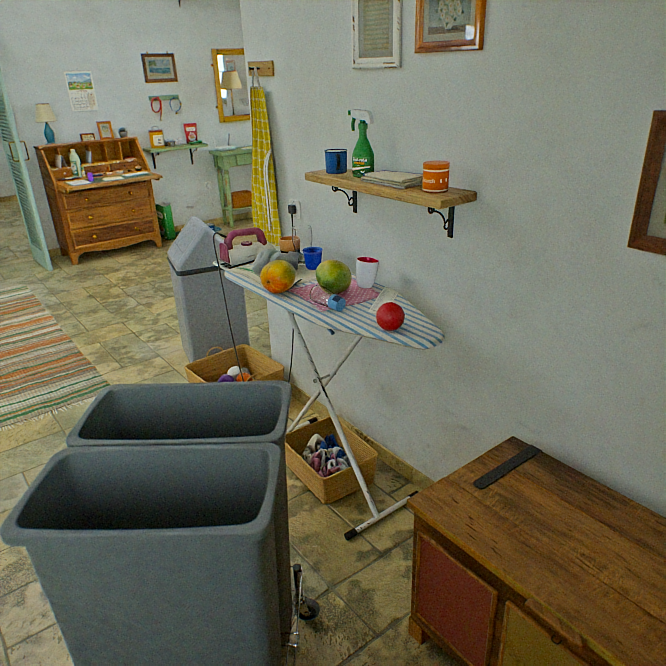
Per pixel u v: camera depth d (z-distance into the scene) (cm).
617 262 149.3
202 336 339.7
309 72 226.8
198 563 110.4
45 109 510.8
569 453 178.9
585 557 139.8
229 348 349.9
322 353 279.7
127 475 131.8
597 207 149.3
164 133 598.8
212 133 630.2
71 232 530.3
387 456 257.8
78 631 120.7
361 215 226.3
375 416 258.6
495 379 194.6
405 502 234.1
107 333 399.2
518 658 142.5
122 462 130.2
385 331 180.0
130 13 544.5
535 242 167.0
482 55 163.5
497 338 188.7
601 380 162.7
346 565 208.3
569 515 152.7
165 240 611.4
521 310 177.8
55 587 114.2
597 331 159.4
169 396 155.8
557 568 137.0
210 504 135.1
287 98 243.2
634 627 122.5
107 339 390.2
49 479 122.9
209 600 114.9
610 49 136.1
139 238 573.3
